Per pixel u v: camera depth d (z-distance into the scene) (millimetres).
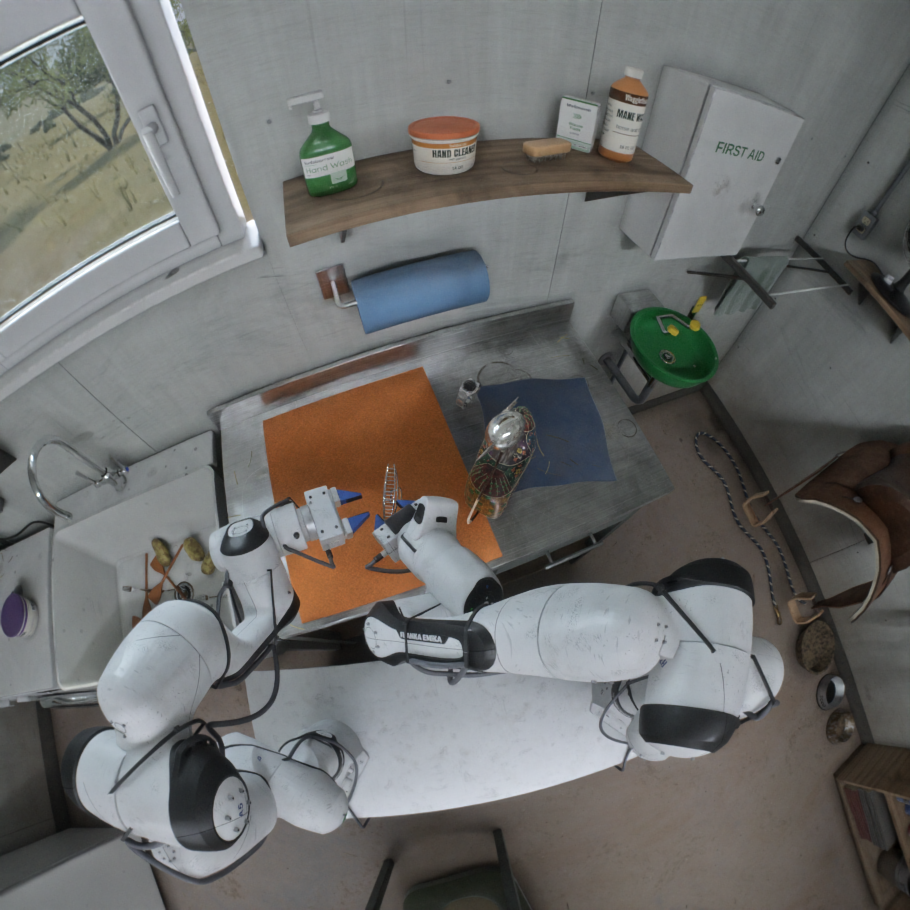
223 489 967
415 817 1220
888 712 1028
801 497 1008
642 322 1140
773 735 1286
